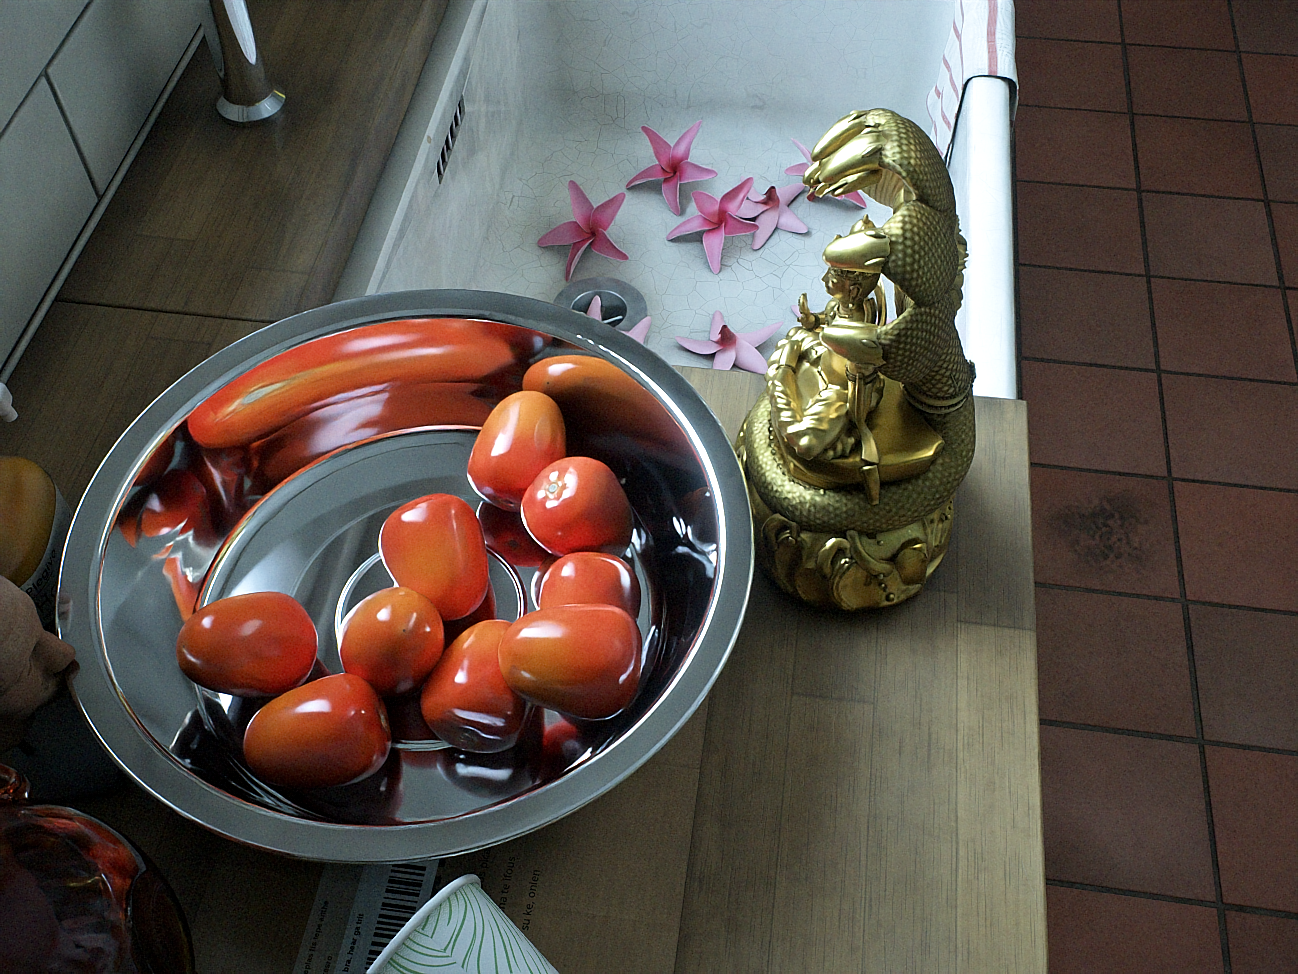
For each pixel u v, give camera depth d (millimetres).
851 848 621
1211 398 1967
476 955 519
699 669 590
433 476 746
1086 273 2123
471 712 608
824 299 1200
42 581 638
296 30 1003
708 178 1248
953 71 1092
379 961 511
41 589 639
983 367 855
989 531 727
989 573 711
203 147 923
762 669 677
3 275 789
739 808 633
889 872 614
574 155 1320
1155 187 2243
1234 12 2533
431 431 760
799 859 618
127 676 607
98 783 632
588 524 659
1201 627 1735
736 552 627
